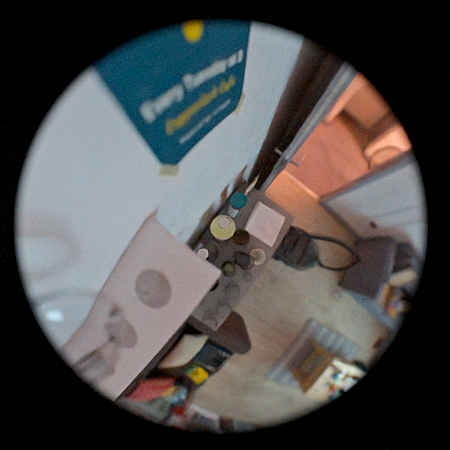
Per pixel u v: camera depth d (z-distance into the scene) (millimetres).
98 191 101
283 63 193
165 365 717
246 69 140
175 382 844
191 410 1042
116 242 168
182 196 275
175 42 58
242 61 120
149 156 133
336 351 1257
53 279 88
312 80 565
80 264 120
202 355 891
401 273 800
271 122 477
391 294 991
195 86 108
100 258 151
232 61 111
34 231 58
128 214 161
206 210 531
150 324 179
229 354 878
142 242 201
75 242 102
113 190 118
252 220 727
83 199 90
